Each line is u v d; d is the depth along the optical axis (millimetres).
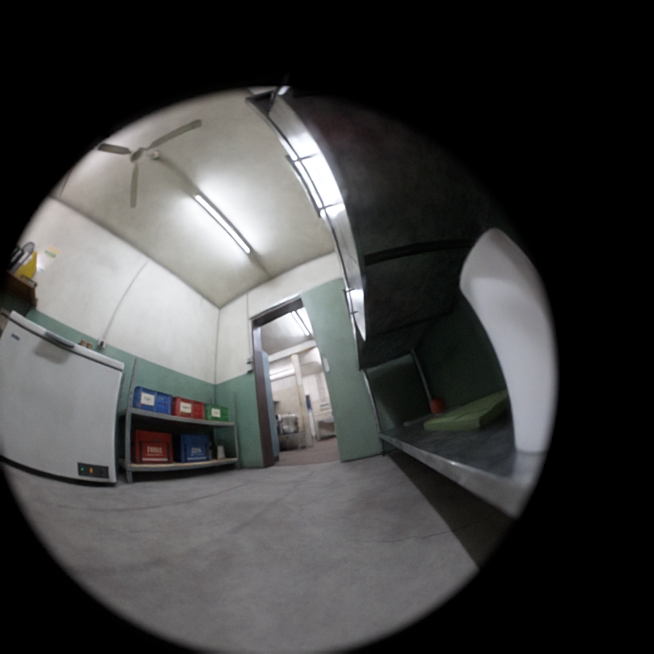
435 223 139
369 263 305
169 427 1606
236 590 115
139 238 1313
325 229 1754
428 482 352
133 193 527
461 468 96
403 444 423
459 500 145
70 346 467
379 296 418
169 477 1124
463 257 177
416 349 1130
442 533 94
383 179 101
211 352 2635
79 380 518
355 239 244
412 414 1102
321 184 176
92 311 942
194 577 131
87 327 895
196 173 765
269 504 633
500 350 55
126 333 1351
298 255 2214
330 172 115
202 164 665
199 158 568
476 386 403
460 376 555
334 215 247
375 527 265
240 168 838
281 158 738
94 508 222
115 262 1151
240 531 383
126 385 1265
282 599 92
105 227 818
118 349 1239
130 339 1394
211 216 1420
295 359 4982
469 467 79
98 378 650
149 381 1536
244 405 2113
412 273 312
